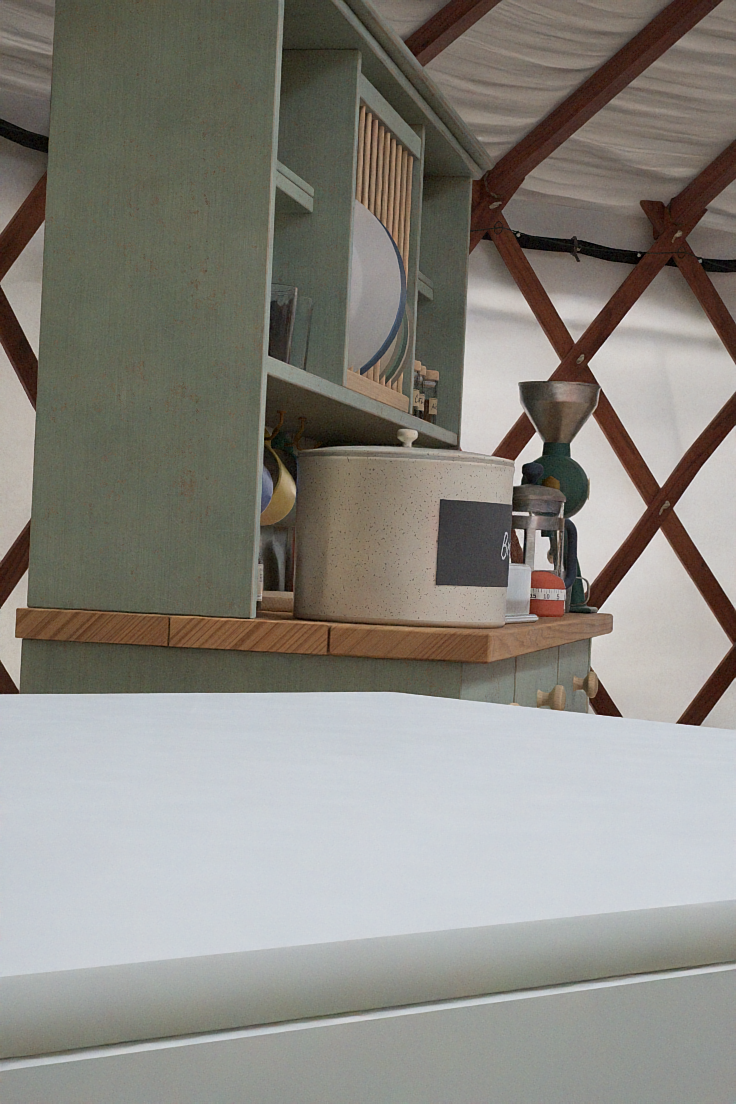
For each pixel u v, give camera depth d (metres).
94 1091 0.239
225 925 0.268
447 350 3.382
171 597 2.196
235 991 0.252
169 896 0.289
